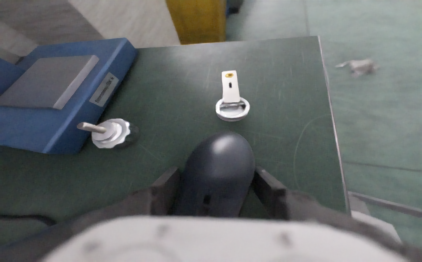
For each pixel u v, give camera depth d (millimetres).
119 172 140
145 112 169
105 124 135
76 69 156
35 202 143
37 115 144
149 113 167
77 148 147
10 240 130
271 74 159
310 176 108
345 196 100
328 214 53
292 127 128
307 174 109
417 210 325
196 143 138
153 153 142
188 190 89
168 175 90
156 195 72
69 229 52
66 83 147
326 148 115
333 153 112
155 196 71
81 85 154
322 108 130
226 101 134
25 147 127
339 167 107
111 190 133
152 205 68
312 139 120
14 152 181
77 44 201
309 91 141
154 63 209
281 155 119
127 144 144
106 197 131
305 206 53
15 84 167
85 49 189
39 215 136
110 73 170
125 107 179
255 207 106
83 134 151
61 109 141
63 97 141
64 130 133
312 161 112
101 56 173
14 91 160
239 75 167
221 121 144
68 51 196
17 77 184
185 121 153
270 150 122
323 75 146
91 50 185
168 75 191
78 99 143
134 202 60
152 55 220
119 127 137
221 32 749
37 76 165
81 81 154
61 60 172
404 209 346
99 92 160
